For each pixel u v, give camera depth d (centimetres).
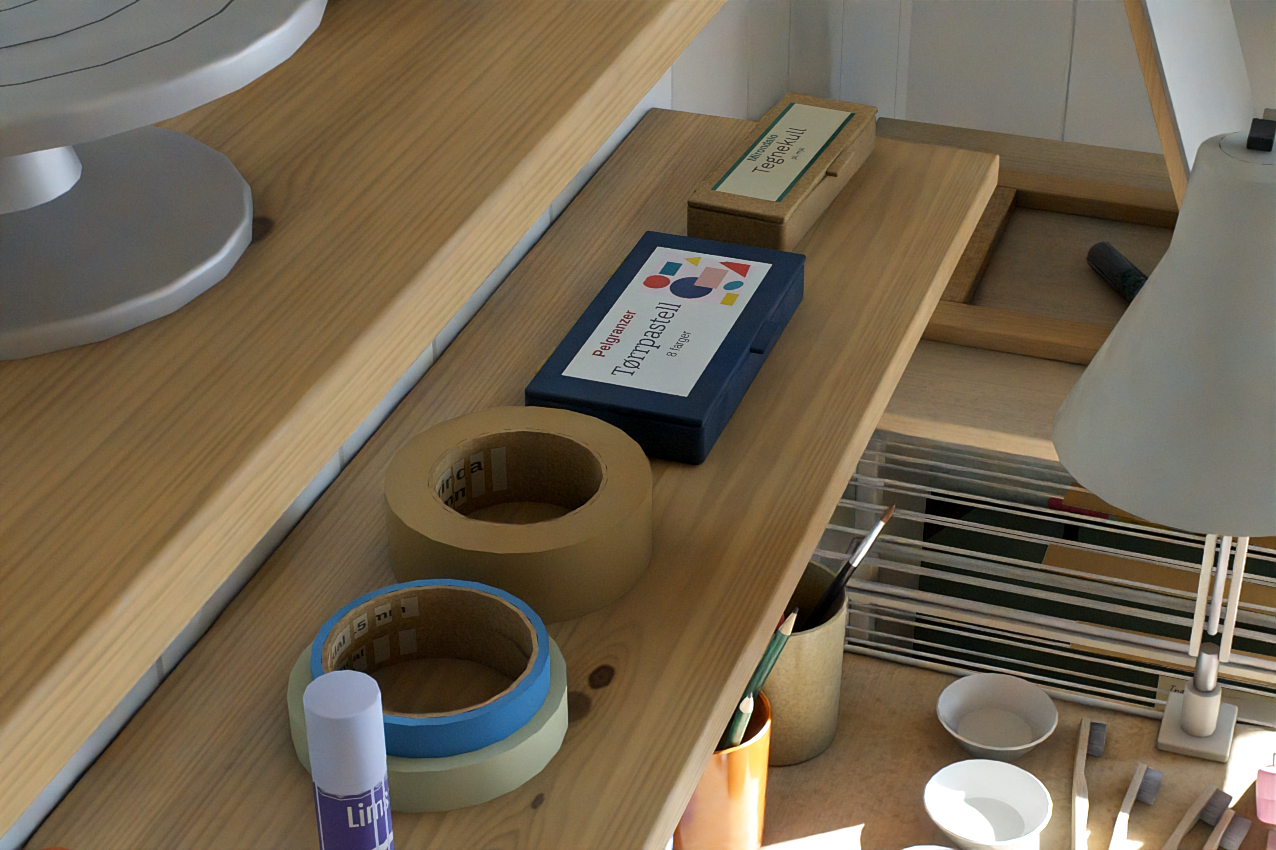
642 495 90.3
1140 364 91.7
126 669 40.7
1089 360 148.6
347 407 47.9
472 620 86.0
